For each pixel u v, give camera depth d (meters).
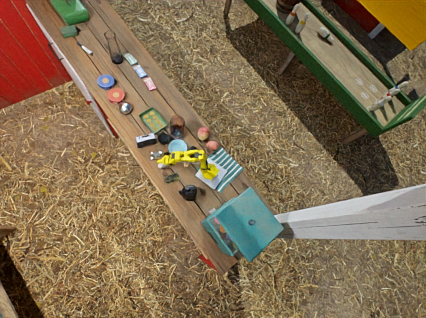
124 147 2.234
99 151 2.172
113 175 2.121
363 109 2.351
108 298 1.790
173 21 2.933
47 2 1.558
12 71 1.883
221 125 2.539
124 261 1.899
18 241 1.802
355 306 2.147
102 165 2.133
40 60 1.957
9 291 1.686
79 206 1.975
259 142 2.561
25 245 1.802
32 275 1.746
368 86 2.562
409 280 2.346
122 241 1.947
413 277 2.367
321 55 2.585
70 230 1.899
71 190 2.006
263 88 2.845
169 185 1.291
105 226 1.961
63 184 2.010
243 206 0.874
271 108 2.761
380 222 0.540
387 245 2.435
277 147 2.586
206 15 3.090
